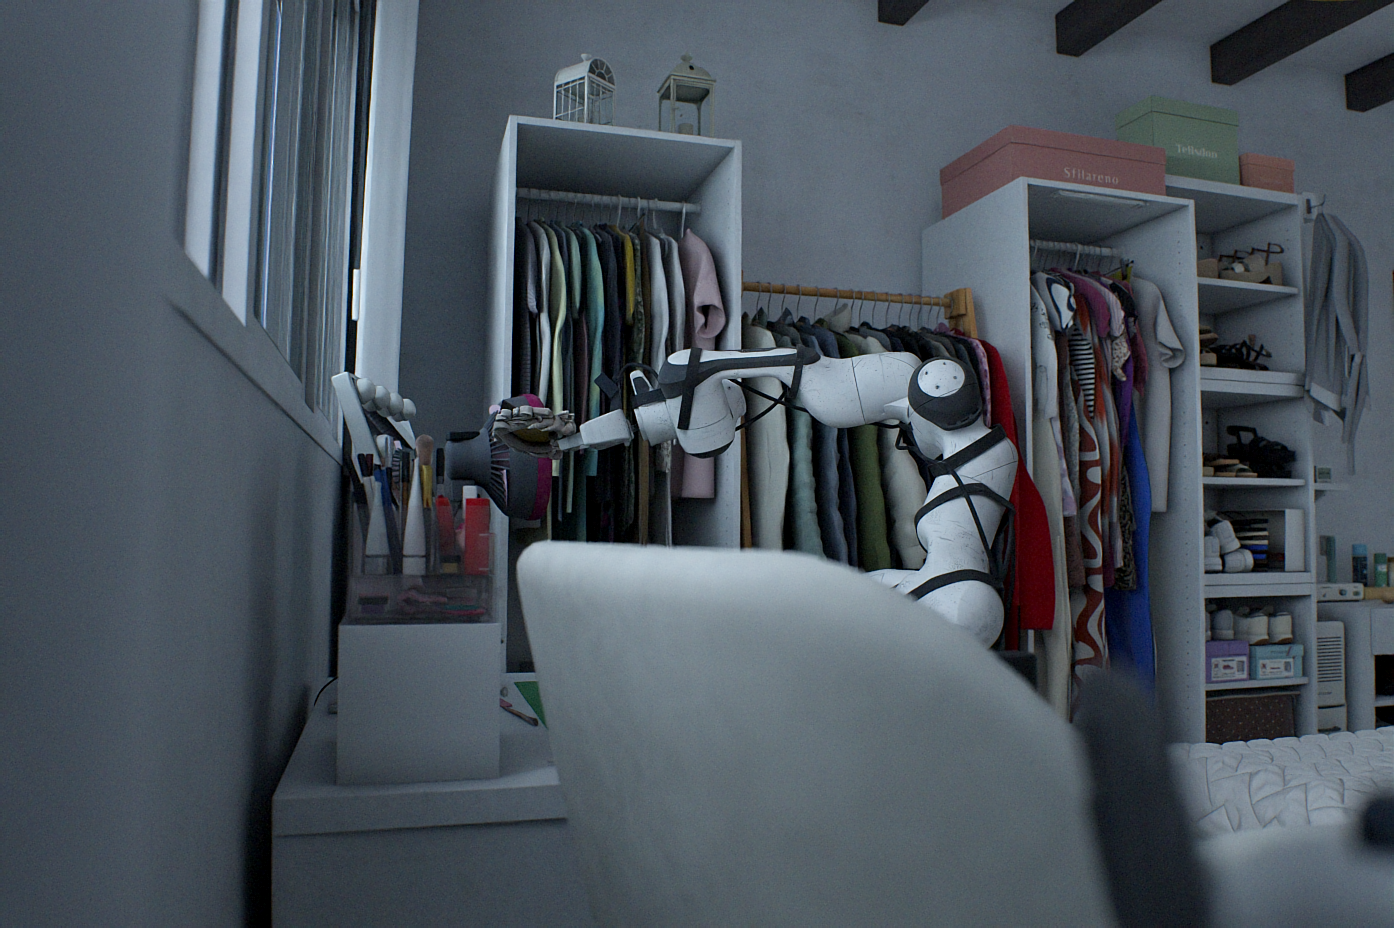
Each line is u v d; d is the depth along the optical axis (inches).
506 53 119.22
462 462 81.35
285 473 53.33
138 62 6.88
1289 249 130.46
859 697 20.05
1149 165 119.58
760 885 21.98
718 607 21.45
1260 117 151.40
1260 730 123.62
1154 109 125.25
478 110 117.93
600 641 26.43
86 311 6.65
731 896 22.87
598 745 28.03
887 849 20.21
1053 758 19.75
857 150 131.49
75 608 6.66
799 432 95.16
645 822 26.24
